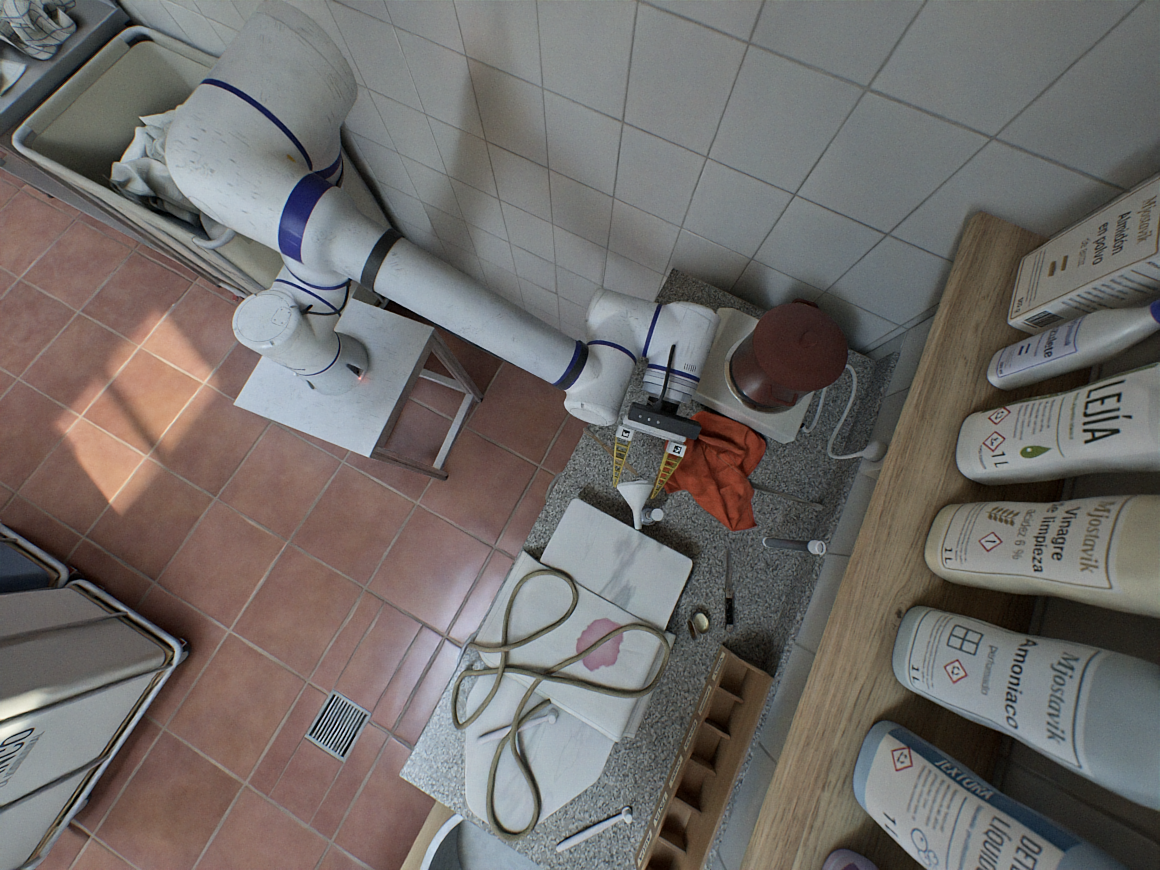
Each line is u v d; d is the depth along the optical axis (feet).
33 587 4.929
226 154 1.400
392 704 5.264
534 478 5.975
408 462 4.522
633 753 2.609
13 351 6.365
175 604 5.523
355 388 3.847
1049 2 1.505
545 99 2.896
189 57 4.323
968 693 1.127
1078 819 1.116
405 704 5.268
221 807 4.985
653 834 2.405
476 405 6.230
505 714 2.496
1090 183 1.894
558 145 3.204
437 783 2.561
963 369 1.664
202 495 5.868
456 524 5.812
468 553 5.712
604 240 3.963
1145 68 1.531
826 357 2.500
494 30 2.626
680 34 2.158
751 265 3.343
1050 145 1.847
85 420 6.122
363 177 5.132
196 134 1.371
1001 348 1.687
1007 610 1.448
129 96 4.516
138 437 6.060
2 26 3.976
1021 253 1.796
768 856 1.272
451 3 2.604
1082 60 1.587
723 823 2.360
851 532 2.613
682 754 2.539
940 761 1.125
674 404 2.308
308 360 3.280
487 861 3.581
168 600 5.534
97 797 4.996
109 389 6.232
